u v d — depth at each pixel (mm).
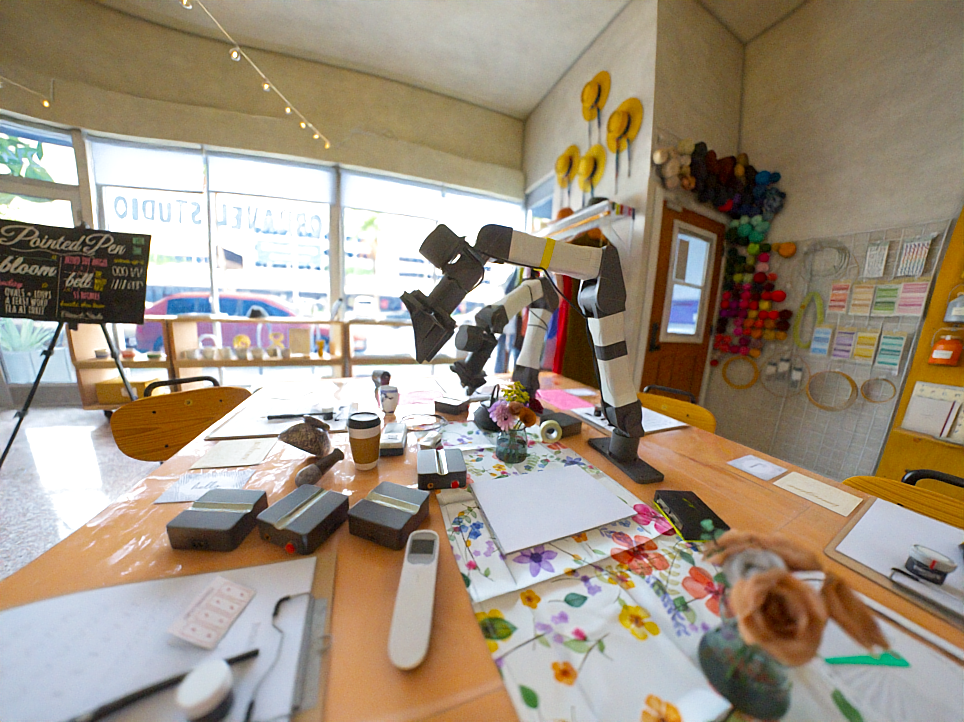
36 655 196
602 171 2325
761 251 2107
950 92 1265
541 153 3217
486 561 354
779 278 2055
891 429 1445
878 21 1447
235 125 2411
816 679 210
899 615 260
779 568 190
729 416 2444
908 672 215
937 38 1300
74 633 210
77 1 1944
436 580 323
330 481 501
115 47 2051
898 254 1430
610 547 383
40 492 1259
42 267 1344
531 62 2610
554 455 653
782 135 1931
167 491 416
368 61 2654
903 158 1386
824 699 197
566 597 307
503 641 257
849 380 1600
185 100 2302
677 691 211
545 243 518
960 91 1245
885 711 192
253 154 2588
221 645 220
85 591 245
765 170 1992
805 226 1865
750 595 183
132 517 353
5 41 1873
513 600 302
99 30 2003
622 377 583
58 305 1372
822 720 186
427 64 2698
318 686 204
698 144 1904
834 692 201
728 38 1992
